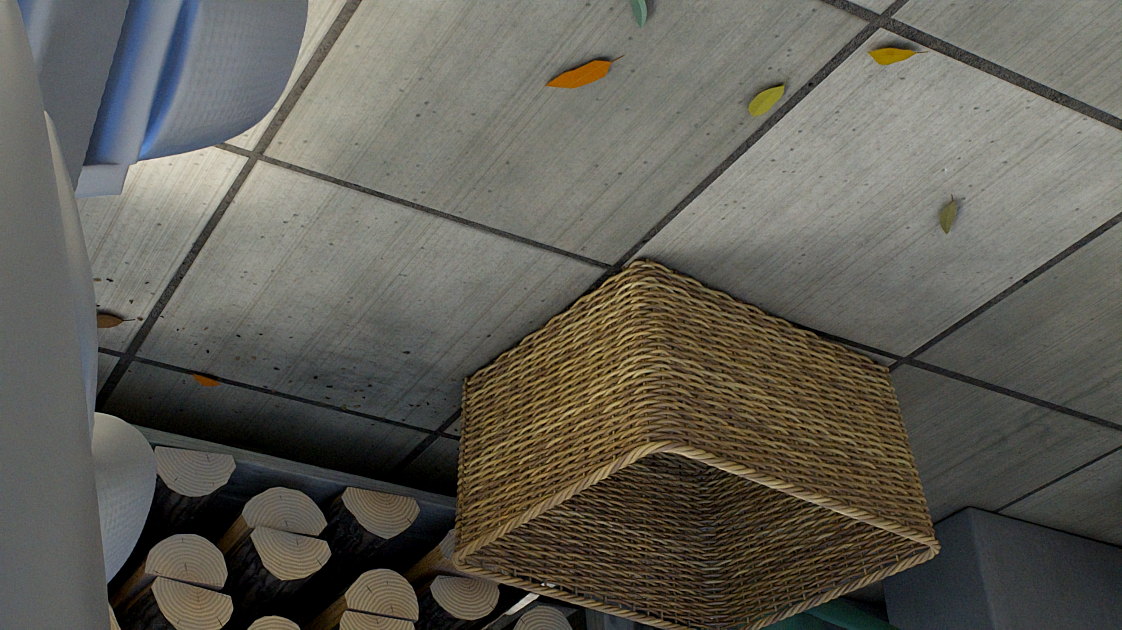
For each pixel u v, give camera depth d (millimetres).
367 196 1414
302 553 1664
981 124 1326
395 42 1232
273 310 1585
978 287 1552
